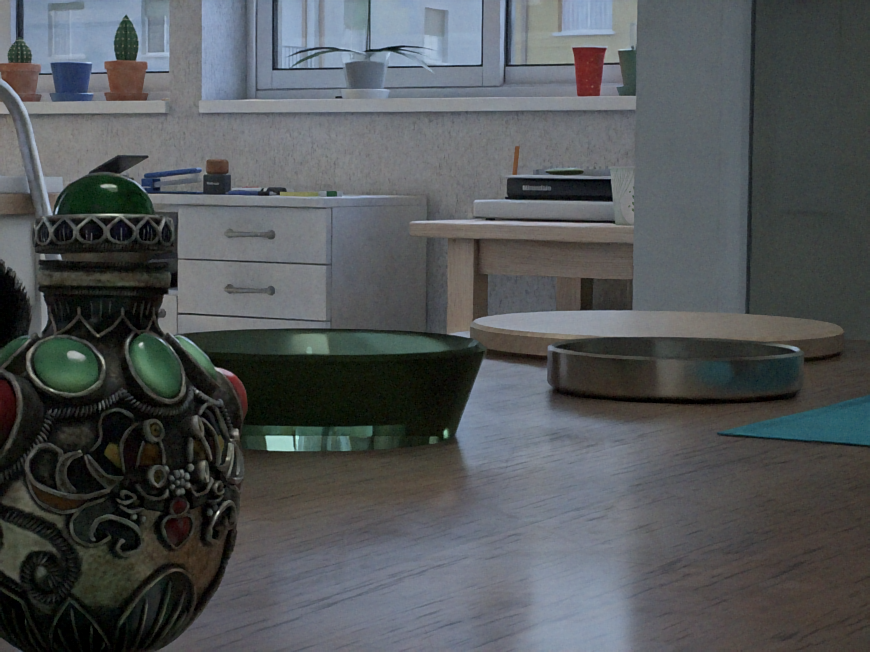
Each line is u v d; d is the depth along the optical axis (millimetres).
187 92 5174
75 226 335
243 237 4597
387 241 4691
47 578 327
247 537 493
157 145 5231
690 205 1750
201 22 5140
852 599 428
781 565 464
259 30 5276
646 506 544
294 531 502
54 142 5401
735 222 1733
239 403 360
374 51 4955
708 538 497
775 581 446
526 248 4069
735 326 1007
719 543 491
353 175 4939
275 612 411
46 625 331
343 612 411
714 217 1736
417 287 4809
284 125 5032
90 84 5599
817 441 674
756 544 490
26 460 324
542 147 4678
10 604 329
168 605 340
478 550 479
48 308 344
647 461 627
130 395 334
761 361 787
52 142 5405
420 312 4825
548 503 547
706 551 481
